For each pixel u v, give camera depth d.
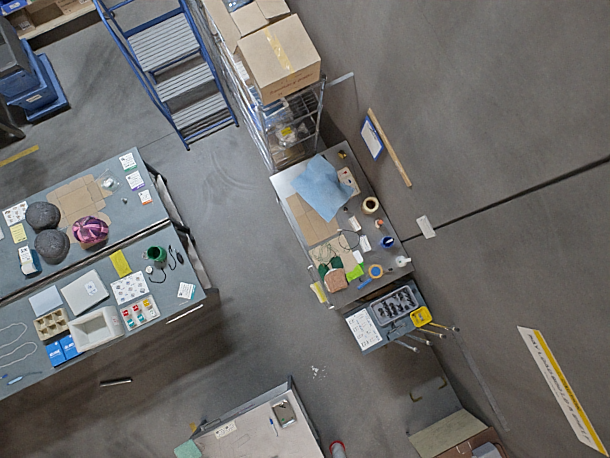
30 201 3.597
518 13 1.229
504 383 2.773
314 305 4.331
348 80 2.885
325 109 3.835
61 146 4.543
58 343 3.397
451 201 2.243
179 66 4.649
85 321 3.391
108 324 3.274
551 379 2.105
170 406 4.215
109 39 4.690
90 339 3.422
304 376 4.247
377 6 2.010
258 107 2.543
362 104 2.845
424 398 4.218
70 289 3.462
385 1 1.917
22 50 3.968
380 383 4.236
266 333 4.299
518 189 1.630
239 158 4.521
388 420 4.193
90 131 4.562
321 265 3.483
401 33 1.916
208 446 3.448
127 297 3.496
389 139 2.675
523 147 1.486
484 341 2.759
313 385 4.236
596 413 1.859
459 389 3.995
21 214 3.583
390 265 3.482
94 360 4.271
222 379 4.245
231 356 4.272
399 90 2.210
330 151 3.601
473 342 2.977
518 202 1.670
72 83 4.629
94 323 3.437
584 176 1.282
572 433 2.174
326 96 3.599
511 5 1.240
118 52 4.671
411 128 2.289
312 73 2.470
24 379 3.419
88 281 3.470
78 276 3.518
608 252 1.336
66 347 3.392
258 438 3.454
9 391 3.408
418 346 4.279
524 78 1.327
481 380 3.138
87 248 3.547
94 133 4.560
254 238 4.417
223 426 3.465
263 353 4.275
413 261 3.446
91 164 4.518
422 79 1.931
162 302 3.491
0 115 4.587
